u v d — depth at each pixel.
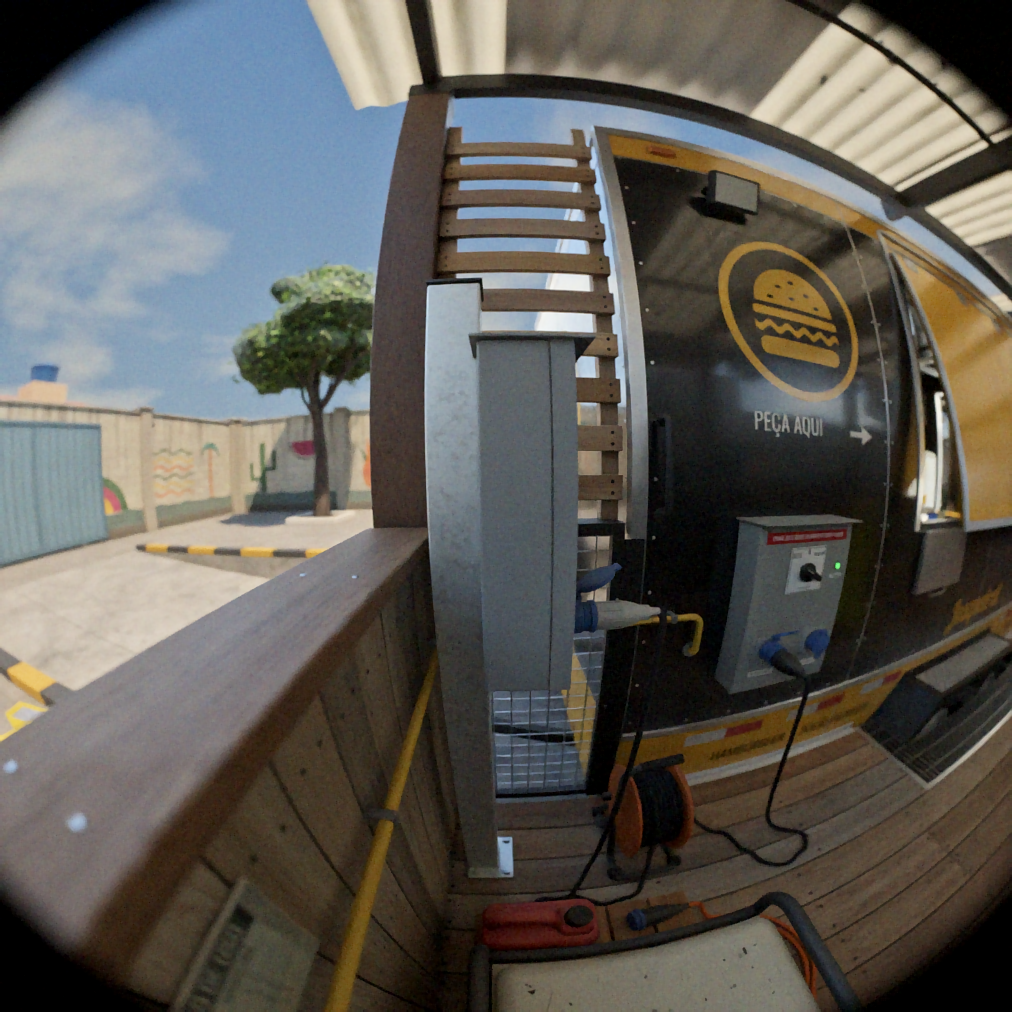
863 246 0.755
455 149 0.749
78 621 2.075
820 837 0.564
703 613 0.914
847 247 0.760
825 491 0.875
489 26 0.452
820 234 0.757
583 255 0.812
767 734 0.992
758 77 0.480
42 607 1.975
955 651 1.003
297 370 6.411
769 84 0.489
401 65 0.628
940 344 0.727
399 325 0.796
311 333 5.620
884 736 0.878
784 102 0.564
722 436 0.852
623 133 0.706
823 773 0.830
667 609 0.909
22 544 2.828
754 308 0.803
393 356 0.806
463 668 0.605
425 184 0.735
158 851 0.062
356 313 5.828
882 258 0.758
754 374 0.830
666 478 0.817
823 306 0.797
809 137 0.707
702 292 0.799
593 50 0.549
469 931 0.477
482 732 0.625
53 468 3.482
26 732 0.076
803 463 0.863
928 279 0.747
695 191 0.748
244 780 0.136
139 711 0.142
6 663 0.840
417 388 0.818
